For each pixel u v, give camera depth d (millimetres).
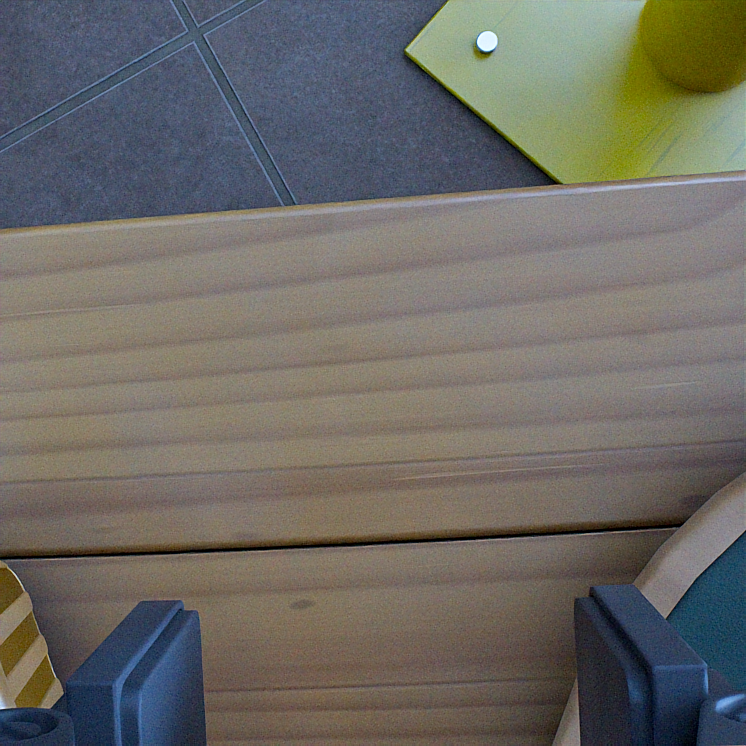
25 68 1116
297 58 1082
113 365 293
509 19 1046
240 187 1081
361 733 279
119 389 292
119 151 1098
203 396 289
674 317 276
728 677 243
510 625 276
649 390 275
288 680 282
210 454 288
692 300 276
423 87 1065
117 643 133
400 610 280
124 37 1105
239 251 290
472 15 1050
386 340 284
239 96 1087
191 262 292
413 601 279
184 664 143
